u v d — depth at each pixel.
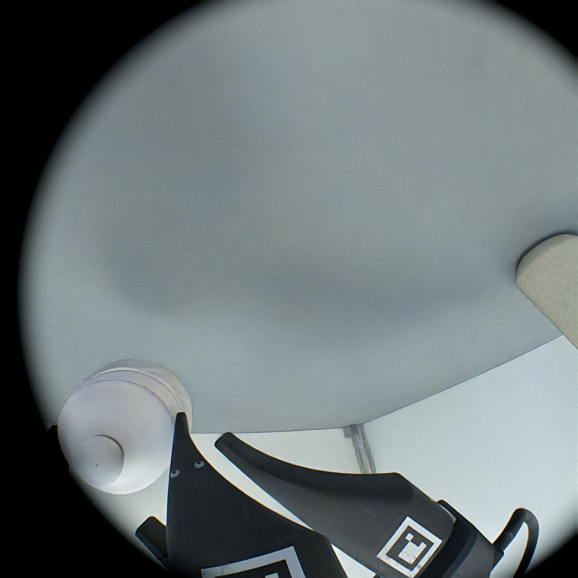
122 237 0.135
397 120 0.124
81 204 0.114
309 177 0.138
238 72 0.094
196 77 0.091
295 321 0.245
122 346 0.211
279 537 0.053
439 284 0.255
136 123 0.097
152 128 0.100
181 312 0.196
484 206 0.186
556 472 0.493
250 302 0.207
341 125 0.121
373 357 0.367
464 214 0.187
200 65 0.088
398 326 0.308
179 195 0.127
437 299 0.279
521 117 0.135
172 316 0.197
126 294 0.168
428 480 0.638
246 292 0.197
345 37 0.093
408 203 0.168
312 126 0.118
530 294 0.248
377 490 0.103
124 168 0.109
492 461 0.571
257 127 0.112
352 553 0.092
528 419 0.556
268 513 0.059
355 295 0.235
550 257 0.226
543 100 0.129
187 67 0.087
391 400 0.620
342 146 0.129
